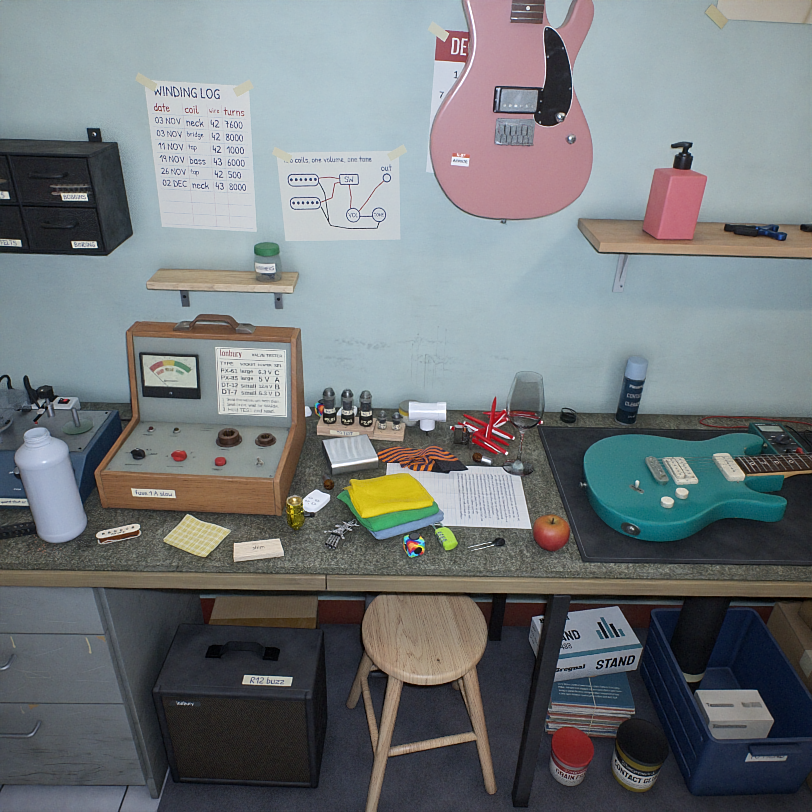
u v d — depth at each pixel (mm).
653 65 1354
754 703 1675
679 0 1299
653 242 1350
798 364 1692
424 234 1518
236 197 1471
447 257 1545
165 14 1300
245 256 1538
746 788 1671
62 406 1627
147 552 1246
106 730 1479
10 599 1281
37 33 1313
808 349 1672
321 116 1394
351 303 1597
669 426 1702
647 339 1653
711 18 1313
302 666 1556
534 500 1419
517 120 1273
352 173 1449
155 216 1491
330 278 1566
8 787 1656
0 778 1561
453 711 1872
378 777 1569
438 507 1334
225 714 1530
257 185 1461
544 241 1529
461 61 1345
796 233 1446
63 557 1228
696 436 1657
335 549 1269
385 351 1661
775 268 1567
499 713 1871
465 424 1670
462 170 1319
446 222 1505
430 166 1444
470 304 1602
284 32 1317
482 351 1664
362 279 1568
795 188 1477
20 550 1240
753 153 1440
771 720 1635
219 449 1390
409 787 1682
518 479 1481
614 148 1431
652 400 1739
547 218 1503
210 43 1325
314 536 1299
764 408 1755
